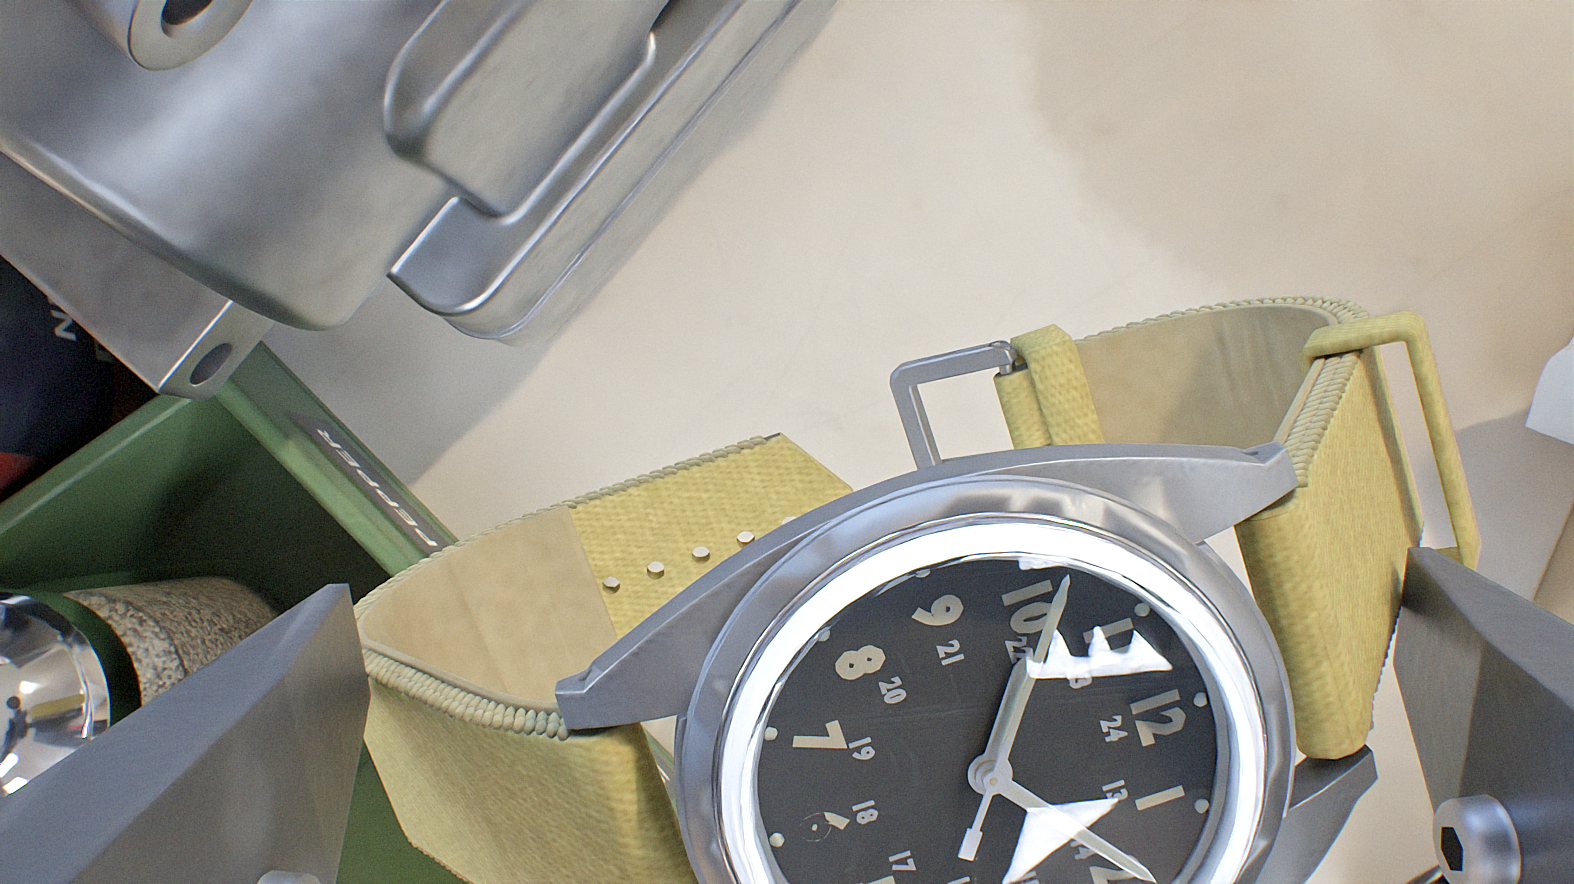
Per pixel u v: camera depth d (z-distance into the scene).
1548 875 0.103
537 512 0.160
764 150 0.311
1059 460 0.098
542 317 0.278
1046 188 0.306
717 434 0.308
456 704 0.116
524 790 0.111
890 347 0.307
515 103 0.221
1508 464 0.296
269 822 0.110
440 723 0.118
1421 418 0.298
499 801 0.115
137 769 0.100
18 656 0.223
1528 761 0.104
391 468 0.312
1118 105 0.307
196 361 0.220
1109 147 0.306
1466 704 0.111
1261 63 0.305
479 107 0.212
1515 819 0.106
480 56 0.203
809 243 0.309
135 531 0.295
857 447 0.306
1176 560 0.098
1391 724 0.294
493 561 0.158
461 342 0.313
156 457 0.277
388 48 0.200
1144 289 0.304
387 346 0.314
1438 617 0.116
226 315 0.218
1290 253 0.302
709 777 0.099
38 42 0.184
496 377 0.312
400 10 0.198
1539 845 0.103
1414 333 0.123
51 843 0.092
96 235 0.219
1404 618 0.123
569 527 0.159
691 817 0.100
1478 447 0.297
